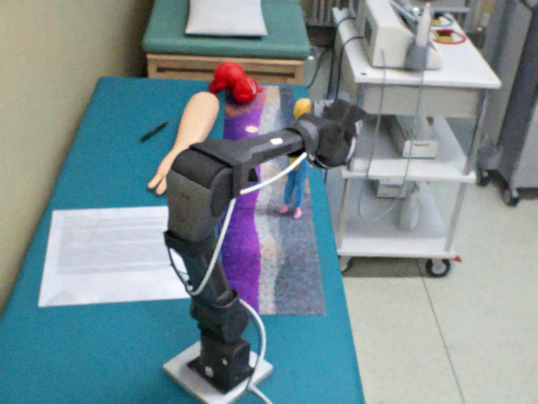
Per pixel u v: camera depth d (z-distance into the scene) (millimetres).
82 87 2242
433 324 2413
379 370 2221
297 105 1509
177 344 1297
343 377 1254
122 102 2115
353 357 1301
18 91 1562
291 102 2183
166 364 1234
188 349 1267
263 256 1530
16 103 1550
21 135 1595
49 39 1814
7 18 1468
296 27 2753
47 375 1217
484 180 3154
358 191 2834
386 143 2508
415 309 2472
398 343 2326
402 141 2420
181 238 1000
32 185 1700
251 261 1513
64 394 1185
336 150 1211
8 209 1518
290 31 2711
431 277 2626
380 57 2169
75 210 1633
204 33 2578
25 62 1608
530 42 2851
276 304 1403
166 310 1371
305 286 1455
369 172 2332
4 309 1356
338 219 2660
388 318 2425
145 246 1535
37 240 1533
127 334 1311
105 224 1594
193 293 1052
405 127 2466
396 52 2162
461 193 2387
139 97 2151
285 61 2618
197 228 976
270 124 2050
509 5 2776
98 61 2501
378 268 2652
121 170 1792
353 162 2308
